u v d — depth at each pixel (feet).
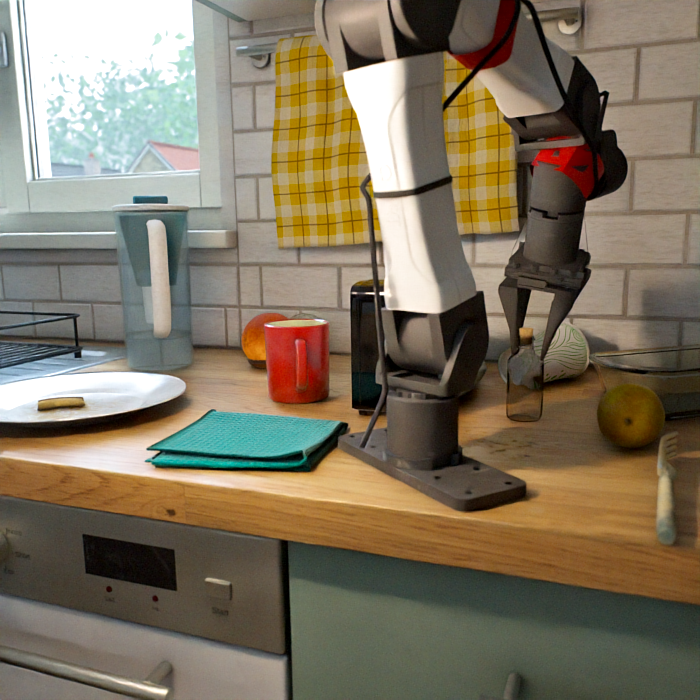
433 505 1.802
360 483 1.965
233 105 3.965
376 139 1.817
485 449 2.251
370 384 2.635
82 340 4.653
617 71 3.249
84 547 2.240
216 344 4.268
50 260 4.638
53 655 2.395
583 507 1.775
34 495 2.225
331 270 3.919
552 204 2.374
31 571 2.347
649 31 3.176
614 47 3.243
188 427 2.428
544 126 2.307
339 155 3.531
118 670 2.298
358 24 1.711
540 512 1.748
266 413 2.735
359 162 3.513
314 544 1.888
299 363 2.712
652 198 3.285
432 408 1.945
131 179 4.709
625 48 3.228
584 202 2.399
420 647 1.887
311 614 1.994
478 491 1.799
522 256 2.538
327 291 3.949
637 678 1.691
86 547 2.237
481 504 1.772
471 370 1.967
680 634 1.637
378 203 1.905
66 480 2.166
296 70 3.550
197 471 2.083
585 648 1.724
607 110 3.291
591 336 3.483
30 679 2.456
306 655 2.023
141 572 2.173
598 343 3.477
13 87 4.931
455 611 1.833
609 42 3.241
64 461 2.193
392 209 1.871
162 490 2.040
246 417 2.528
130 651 2.265
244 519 1.954
